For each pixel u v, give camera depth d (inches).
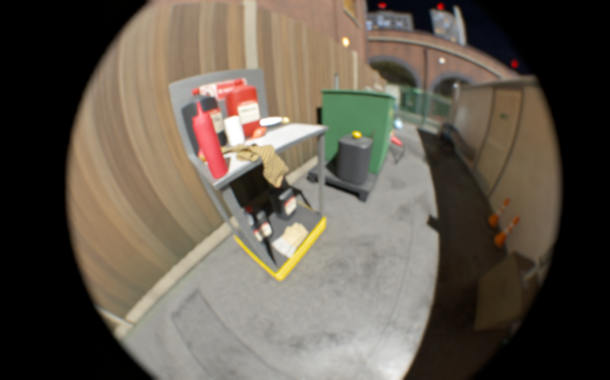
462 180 63.64
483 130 52.13
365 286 29.08
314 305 26.21
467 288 17.74
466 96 72.82
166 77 11.85
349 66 72.74
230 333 17.54
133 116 8.89
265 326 21.06
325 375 10.82
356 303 25.72
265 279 31.61
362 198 53.81
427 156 92.46
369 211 50.45
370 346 15.86
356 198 56.69
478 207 42.33
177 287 23.07
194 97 13.57
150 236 17.68
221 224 39.50
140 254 14.08
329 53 51.89
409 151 98.86
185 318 16.11
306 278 32.23
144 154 14.31
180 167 23.57
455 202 48.60
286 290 29.43
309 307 25.81
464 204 46.34
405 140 123.31
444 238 35.32
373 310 23.46
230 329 18.47
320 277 32.35
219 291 26.59
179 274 25.89
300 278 32.25
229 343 15.10
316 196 58.81
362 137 50.23
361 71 91.23
